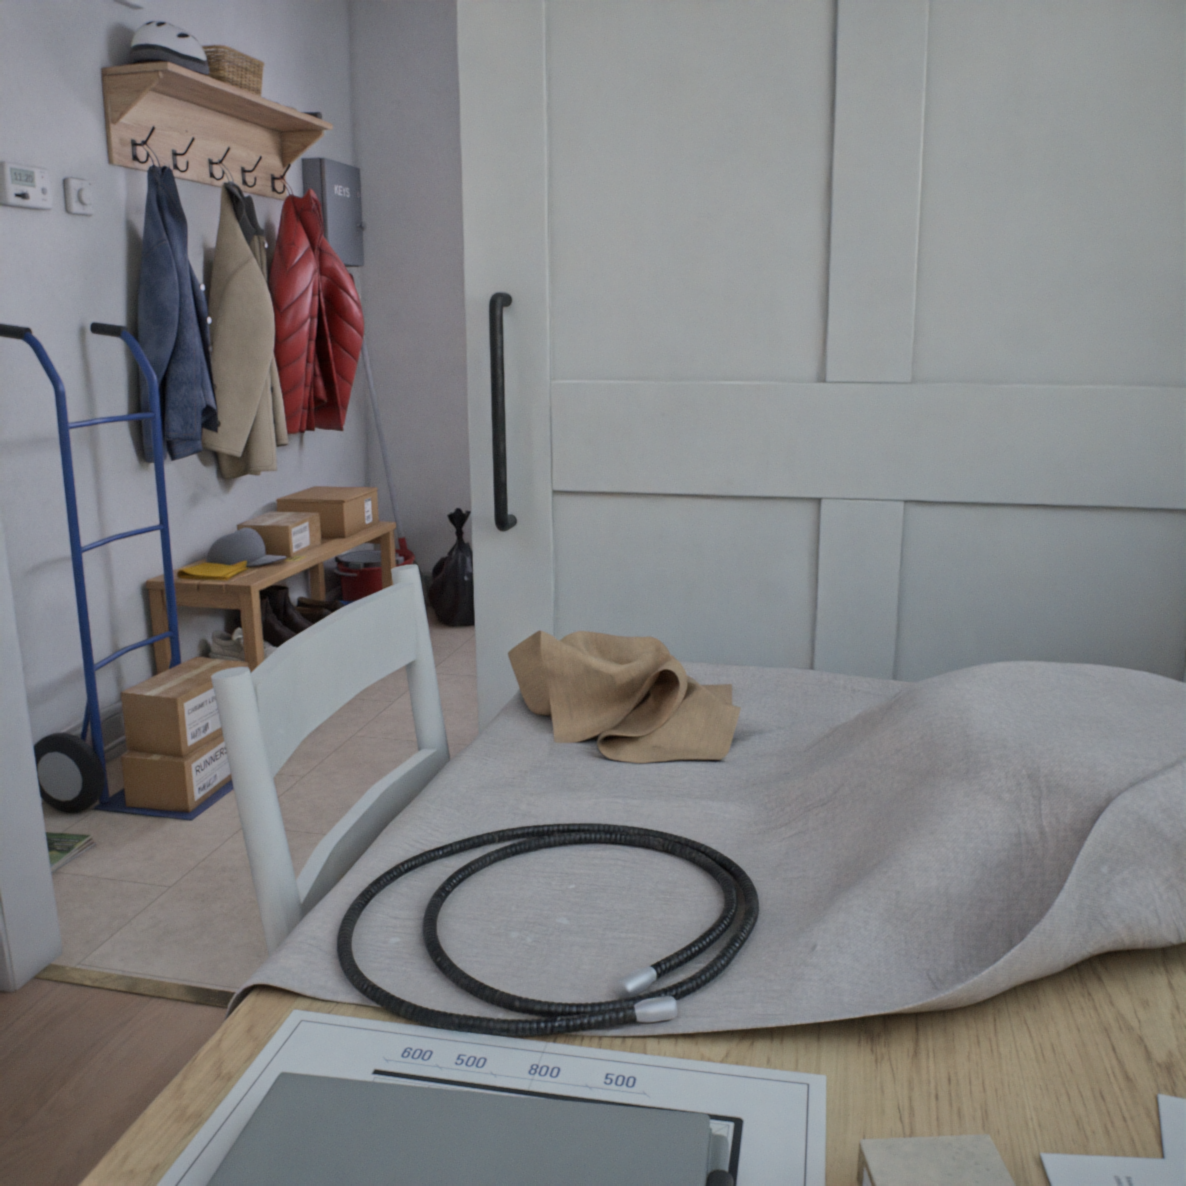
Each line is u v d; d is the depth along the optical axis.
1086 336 1.250
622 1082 0.560
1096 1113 0.532
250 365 3.304
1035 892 0.684
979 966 0.655
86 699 2.866
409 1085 0.524
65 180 2.672
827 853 0.772
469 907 0.732
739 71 1.265
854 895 0.683
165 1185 0.489
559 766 0.968
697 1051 0.585
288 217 3.570
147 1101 1.633
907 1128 0.525
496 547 1.454
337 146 4.116
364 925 0.706
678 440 1.369
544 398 1.394
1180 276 1.214
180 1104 0.543
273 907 0.768
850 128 1.244
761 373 1.339
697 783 0.923
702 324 1.340
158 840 2.488
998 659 1.356
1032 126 1.212
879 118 1.235
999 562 1.329
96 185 2.800
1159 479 1.258
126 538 3.002
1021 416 1.276
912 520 1.340
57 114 2.641
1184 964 0.657
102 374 2.868
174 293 2.911
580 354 1.381
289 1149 0.481
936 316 1.280
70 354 2.742
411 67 4.134
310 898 0.821
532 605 1.462
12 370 2.547
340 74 4.106
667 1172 0.467
